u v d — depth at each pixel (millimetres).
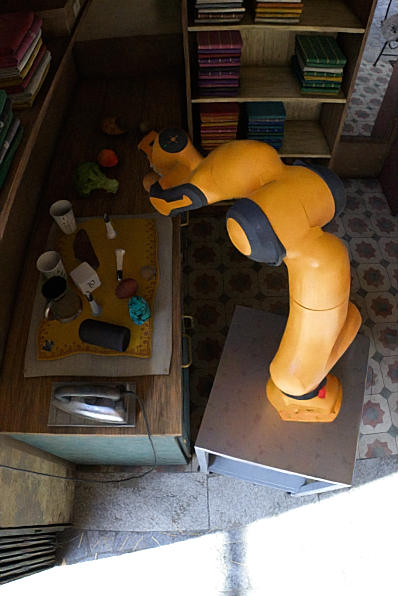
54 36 1054
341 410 1092
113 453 1406
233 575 1505
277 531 1597
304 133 2189
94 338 1103
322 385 998
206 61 1628
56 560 1534
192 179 785
